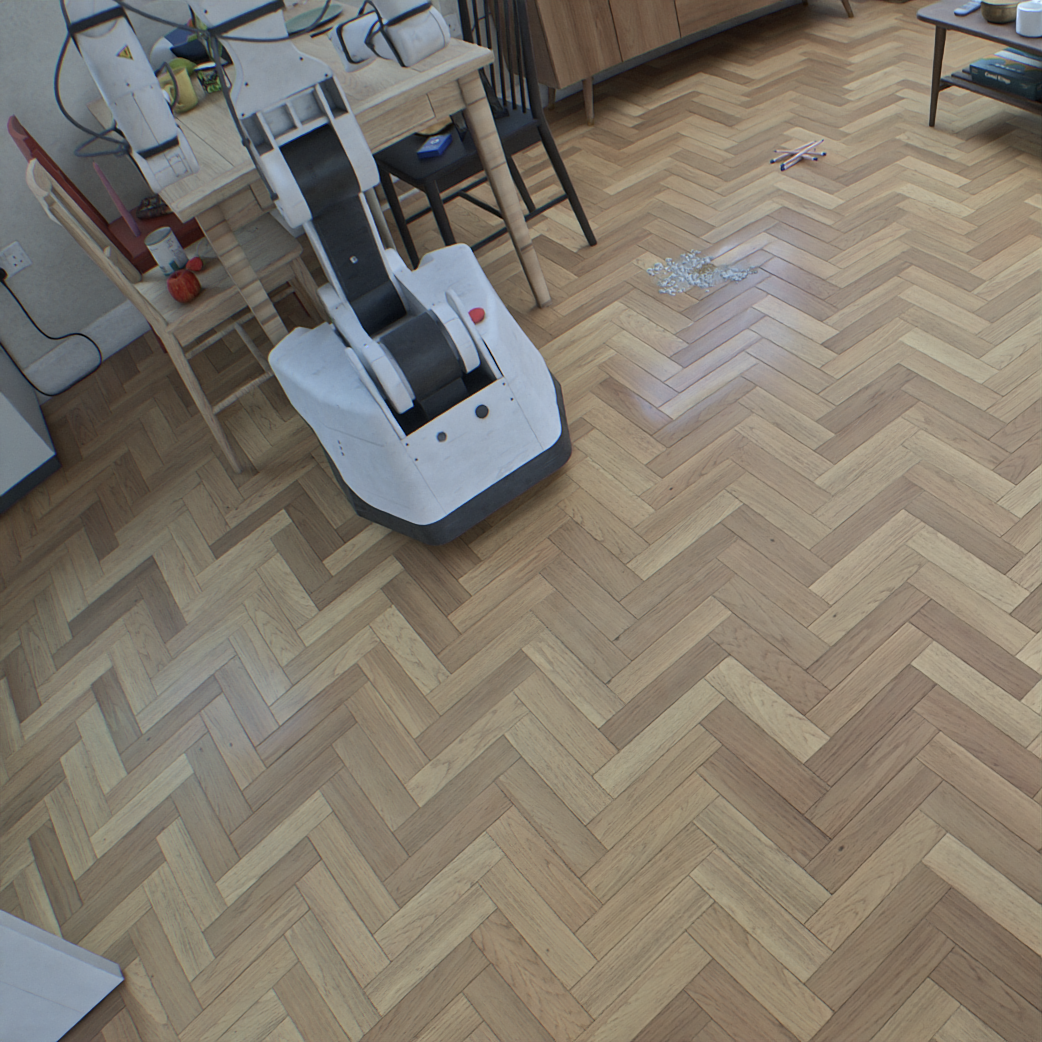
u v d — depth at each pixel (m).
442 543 1.824
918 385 2.213
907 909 1.501
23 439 1.883
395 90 1.686
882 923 1.486
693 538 1.925
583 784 1.598
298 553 1.881
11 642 1.706
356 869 1.475
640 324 2.345
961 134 2.990
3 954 1.072
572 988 1.392
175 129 1.149
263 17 1.179
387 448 1.664
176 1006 1.296
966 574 1.891
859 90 3.204
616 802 1.582
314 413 1.704
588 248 2.568
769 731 1.676
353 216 1.549
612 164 2.880
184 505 1.966
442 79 1.737
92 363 2.310
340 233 1.556
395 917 1.433
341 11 2.098
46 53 1.738
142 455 2.075
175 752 1.576
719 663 1.754
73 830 1.457
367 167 1.446
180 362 1.749
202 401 1.846
